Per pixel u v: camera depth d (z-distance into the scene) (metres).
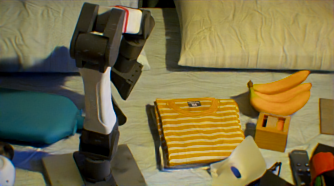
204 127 2.277
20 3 2.569
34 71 2.477
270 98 2.418
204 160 2.168
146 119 2.359
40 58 2.450
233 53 2.522
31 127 2.219
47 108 2.284
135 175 2.144
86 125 2.034
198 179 2.163
